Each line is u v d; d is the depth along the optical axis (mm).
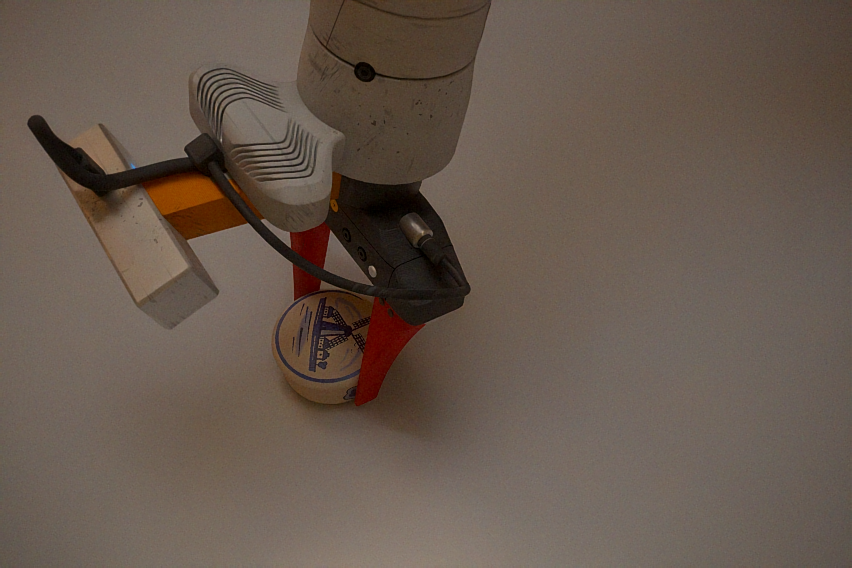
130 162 337
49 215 576
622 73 665
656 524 454
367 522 453
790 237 570
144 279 299
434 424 487
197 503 459
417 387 501
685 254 561
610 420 490
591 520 455
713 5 716
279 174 310
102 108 638
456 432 484
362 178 347
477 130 627
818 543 449
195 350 515
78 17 701
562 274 550
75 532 449
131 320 527
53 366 508
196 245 562
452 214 580
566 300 539
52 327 524
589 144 619
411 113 325
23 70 662
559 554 444
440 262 363
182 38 686
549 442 481
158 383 502
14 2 712
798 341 522
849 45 687
